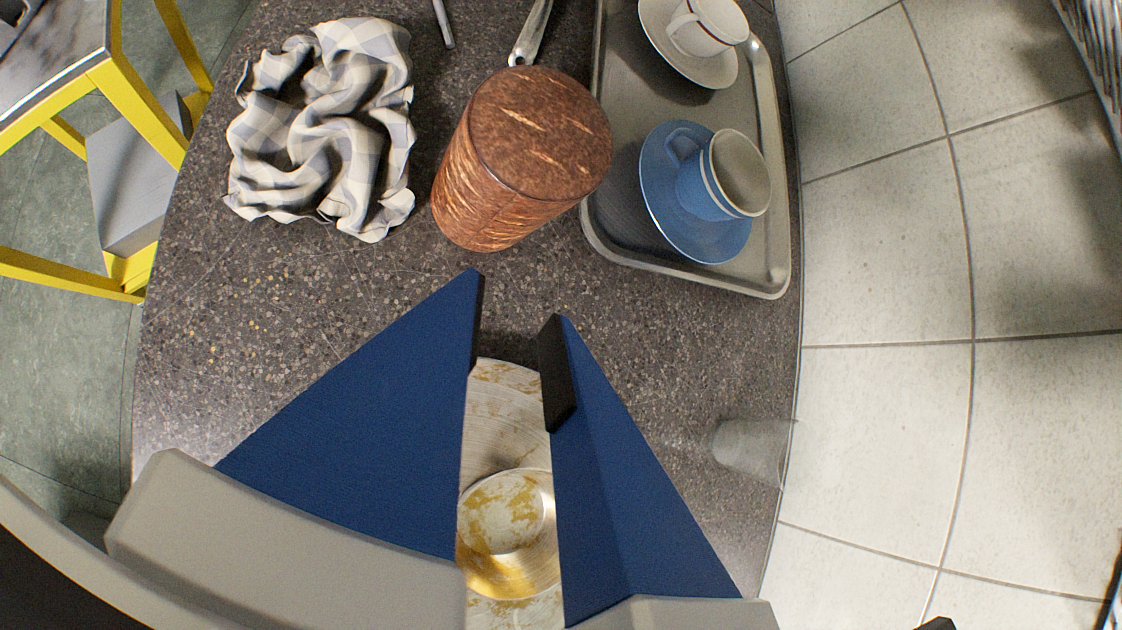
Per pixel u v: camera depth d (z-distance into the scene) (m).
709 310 0.373
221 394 0.216
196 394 0.209
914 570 0.237
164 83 0.786
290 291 0.241
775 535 0.393
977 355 0.239
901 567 0.250
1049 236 0.181
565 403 0.075
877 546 0.280
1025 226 0.203
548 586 0.244
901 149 0.326
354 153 0.225
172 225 0.208
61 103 0.186
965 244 0.259
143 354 0.194
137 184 0.540
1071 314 0.160
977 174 0.246
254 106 0.202
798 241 0.442
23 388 0.554
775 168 0.417
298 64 0.225
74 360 0.653
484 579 0.241
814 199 0.434
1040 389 0.179
